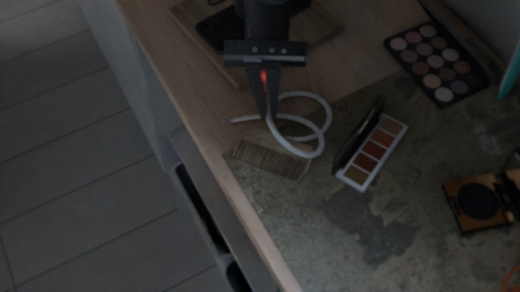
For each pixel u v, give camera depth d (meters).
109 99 2.029
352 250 0.781
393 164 0.859
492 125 0.896
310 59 0.989
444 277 0.755
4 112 2.008
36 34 2.228
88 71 2.109
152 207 1.775
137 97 1.609
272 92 0.806
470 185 0.824
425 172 0.850
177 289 1.621
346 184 0.842
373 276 0.759
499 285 0.746
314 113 0.919
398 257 0.774
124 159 1.881
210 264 1.662
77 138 1.935
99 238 1.718
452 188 0.818
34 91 2.060
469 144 0.876
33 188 1.825
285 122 0.913
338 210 0.817
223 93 0.951
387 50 0.997
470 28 1.030
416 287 0.749
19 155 1.900
